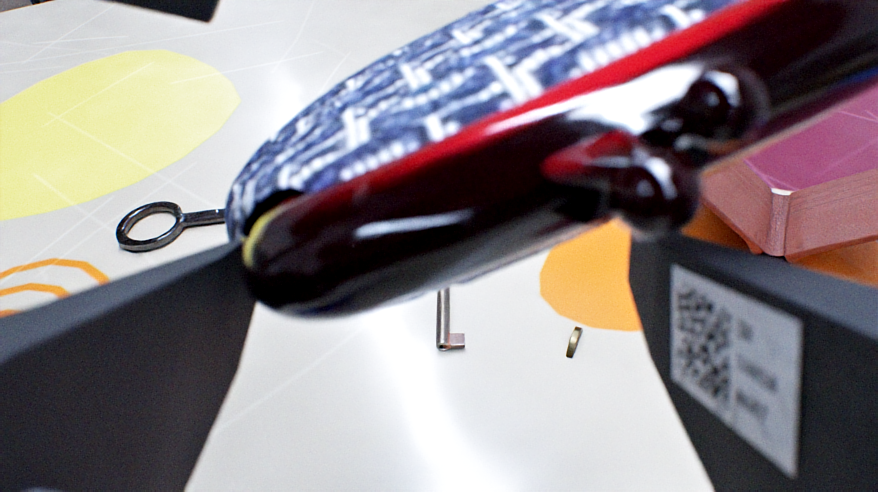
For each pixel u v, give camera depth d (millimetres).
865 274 339
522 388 306
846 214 334
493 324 334
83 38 602
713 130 52
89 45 591
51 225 416
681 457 277
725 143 53
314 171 83
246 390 317
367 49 547
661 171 51
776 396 65
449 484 276
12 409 56
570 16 90
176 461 81
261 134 470
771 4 67
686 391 85
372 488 278
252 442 297
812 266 345
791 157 409
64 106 519
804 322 60
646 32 77
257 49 561
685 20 77
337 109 99
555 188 64
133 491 73
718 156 66
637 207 52
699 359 80
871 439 53
